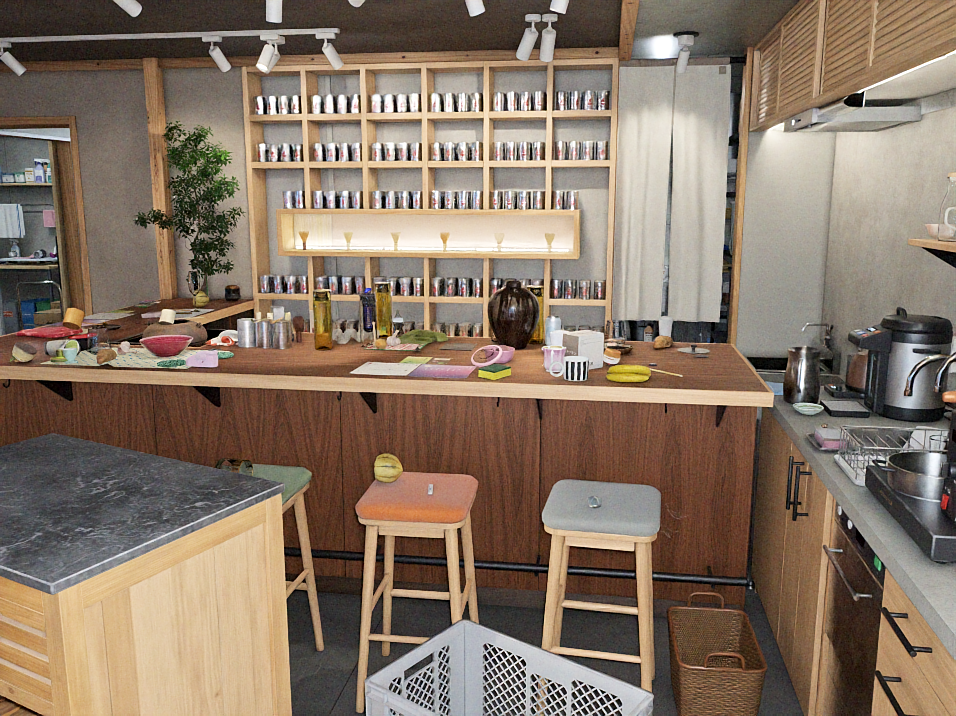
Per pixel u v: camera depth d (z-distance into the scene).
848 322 4.138
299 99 4.784
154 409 3.287
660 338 3.458
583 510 2.400
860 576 2.004
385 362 3.156
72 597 1.503
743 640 2.667
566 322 4.982
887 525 1.830
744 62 4.483
